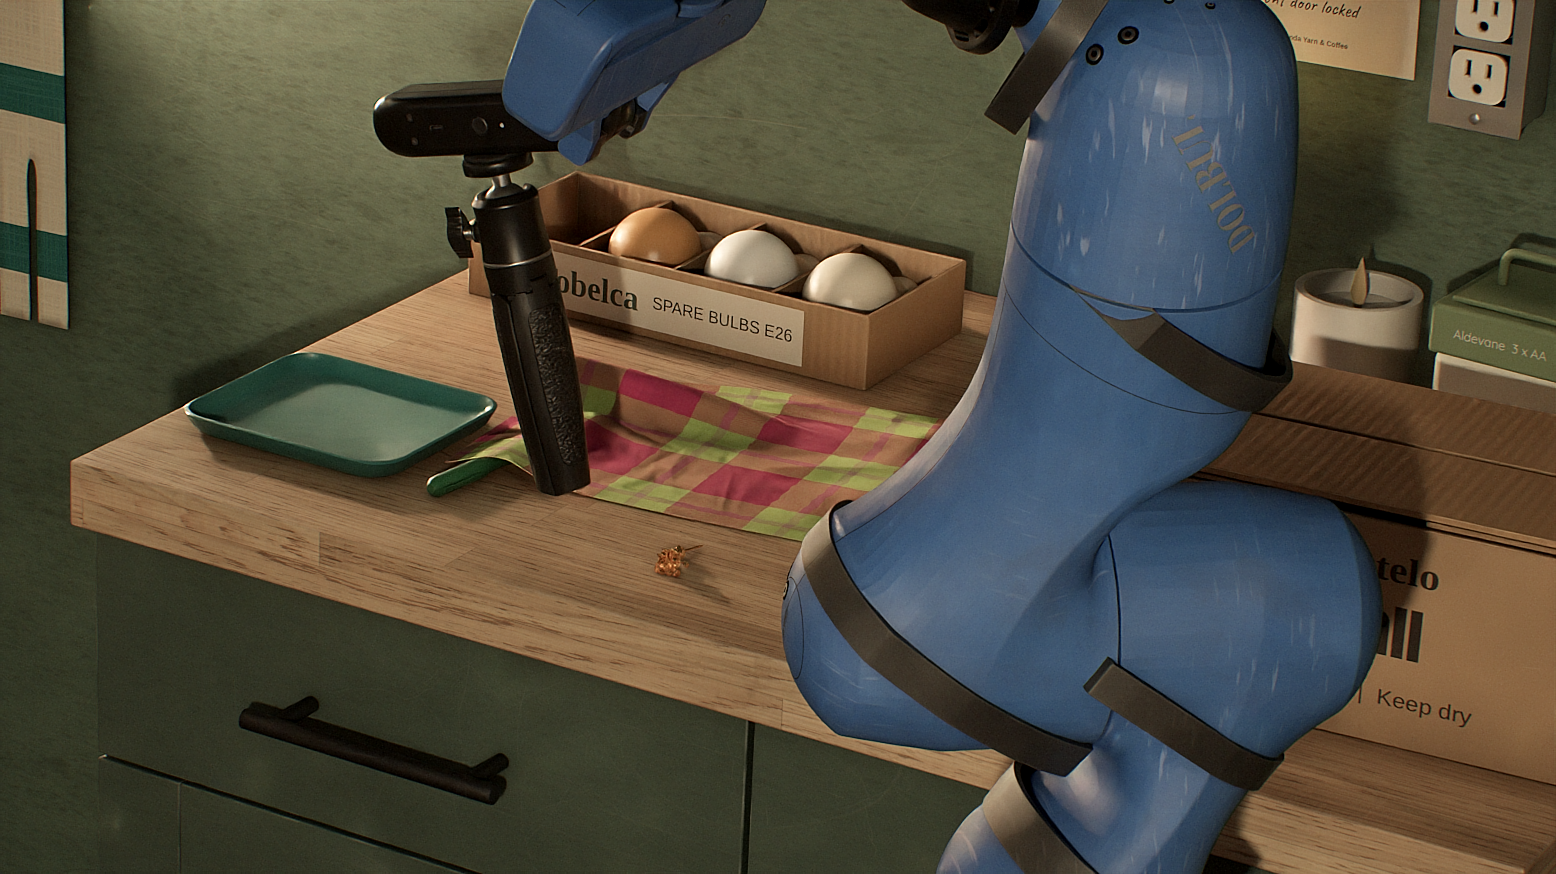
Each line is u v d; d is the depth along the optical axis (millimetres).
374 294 3134
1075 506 1788
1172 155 1700
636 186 2899
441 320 2786
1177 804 1872
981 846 1912
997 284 2877
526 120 2232
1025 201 1753
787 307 2716
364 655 2504
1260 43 1706
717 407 2635
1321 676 1868
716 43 2345
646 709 2416
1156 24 1700
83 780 3416
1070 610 1824
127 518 2536
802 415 2661
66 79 3217
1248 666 1852
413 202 3093
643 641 2378
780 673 2339
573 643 2402
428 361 2719
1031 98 1728
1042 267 1752
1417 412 2354
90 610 3359
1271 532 1864
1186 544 1852
